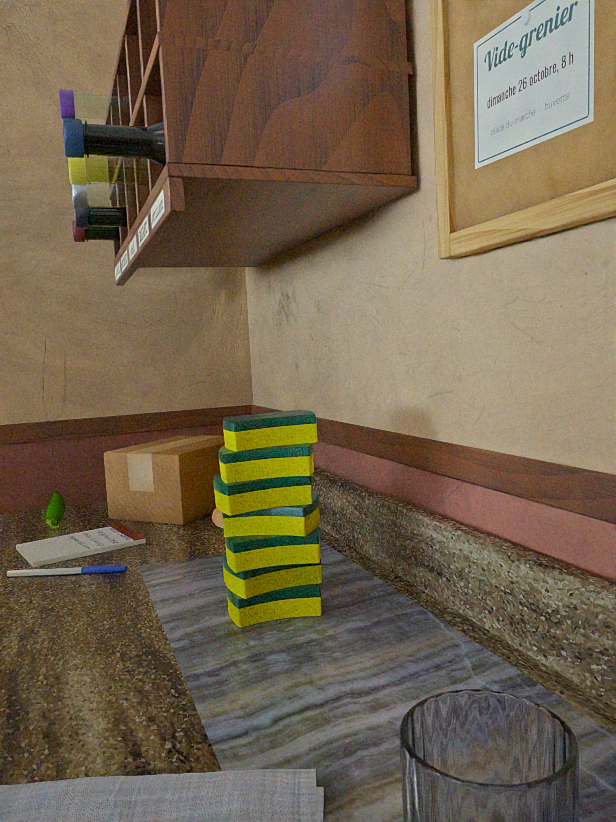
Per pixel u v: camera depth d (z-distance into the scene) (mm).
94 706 479
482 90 531
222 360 1267
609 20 411
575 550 496
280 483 603
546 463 512
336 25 614
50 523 1020
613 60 411
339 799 364
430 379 673
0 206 1112
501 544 554
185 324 1237
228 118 583
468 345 607
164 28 558
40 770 406
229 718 452
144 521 1022
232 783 363
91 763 411
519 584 522
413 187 654
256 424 612
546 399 515
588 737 408
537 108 475
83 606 679
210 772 376
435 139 589
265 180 599
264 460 603
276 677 506
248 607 604
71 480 1178
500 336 562
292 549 605
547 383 513
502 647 538
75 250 1159
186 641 579
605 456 464
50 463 1164
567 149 452
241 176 590
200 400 1256
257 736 429
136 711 469
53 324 1154
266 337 1181
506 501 569
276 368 1141
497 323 564
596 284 459
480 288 583
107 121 1024
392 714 446
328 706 460
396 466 753
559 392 501
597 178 430
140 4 654
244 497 592
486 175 537
